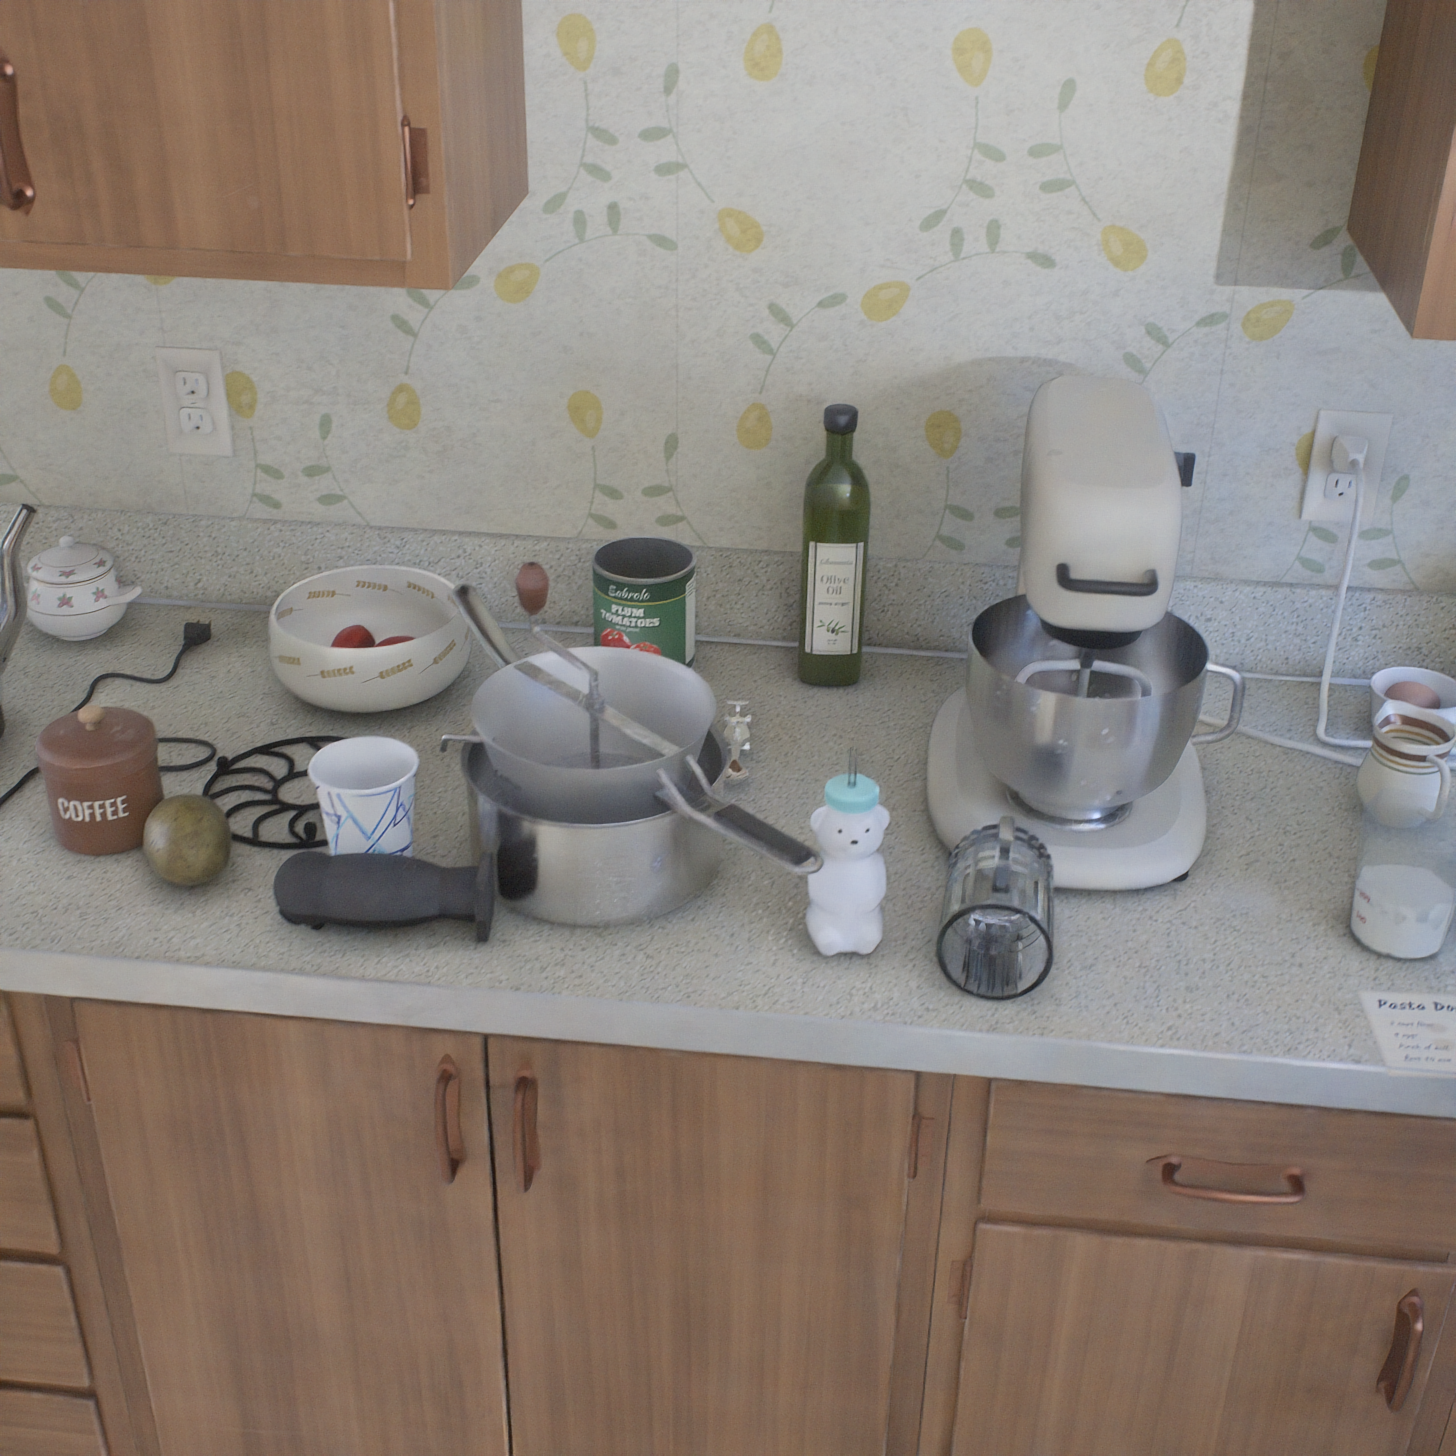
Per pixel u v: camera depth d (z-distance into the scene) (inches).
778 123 69.07
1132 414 64.06
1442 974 59.99
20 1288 69.30
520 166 69.57
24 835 65.70
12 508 79.96
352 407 76.64
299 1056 62.06
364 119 58.10
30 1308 69.78
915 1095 60.35
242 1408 71.18
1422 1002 58.74
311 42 57.13
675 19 67.69
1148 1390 65.08
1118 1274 62.58
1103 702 59.69
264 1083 62.84
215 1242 66.89
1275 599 75.16
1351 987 59.36
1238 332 70.89
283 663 71.53
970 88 67.68
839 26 67.15
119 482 79.59
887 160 69.27
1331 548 74.70
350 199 59.40
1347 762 70.93
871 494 75.86
